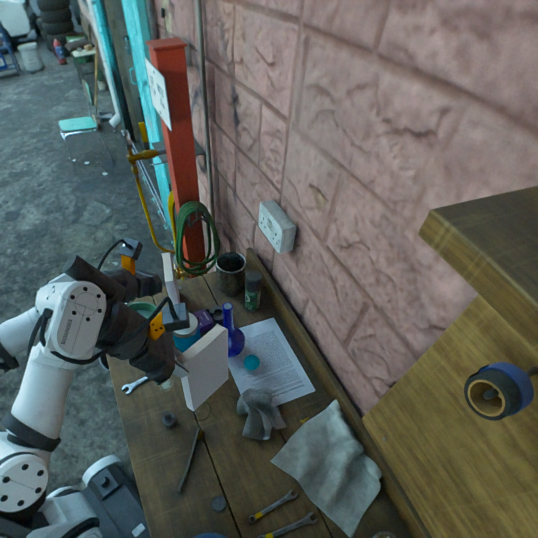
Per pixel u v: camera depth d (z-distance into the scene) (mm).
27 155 3500
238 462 827
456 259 196
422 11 341
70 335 424
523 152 310
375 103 465
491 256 177
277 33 615
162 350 577
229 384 949
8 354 627
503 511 431
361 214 596
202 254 1513
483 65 308
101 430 1762
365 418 740
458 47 322
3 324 621
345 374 854
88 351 448
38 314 618
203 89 1045
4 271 2442
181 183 1185
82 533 928
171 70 874
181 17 1048
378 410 677
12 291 2326
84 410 1822
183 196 1232
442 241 201
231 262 1125
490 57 298
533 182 312
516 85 287
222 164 1197
